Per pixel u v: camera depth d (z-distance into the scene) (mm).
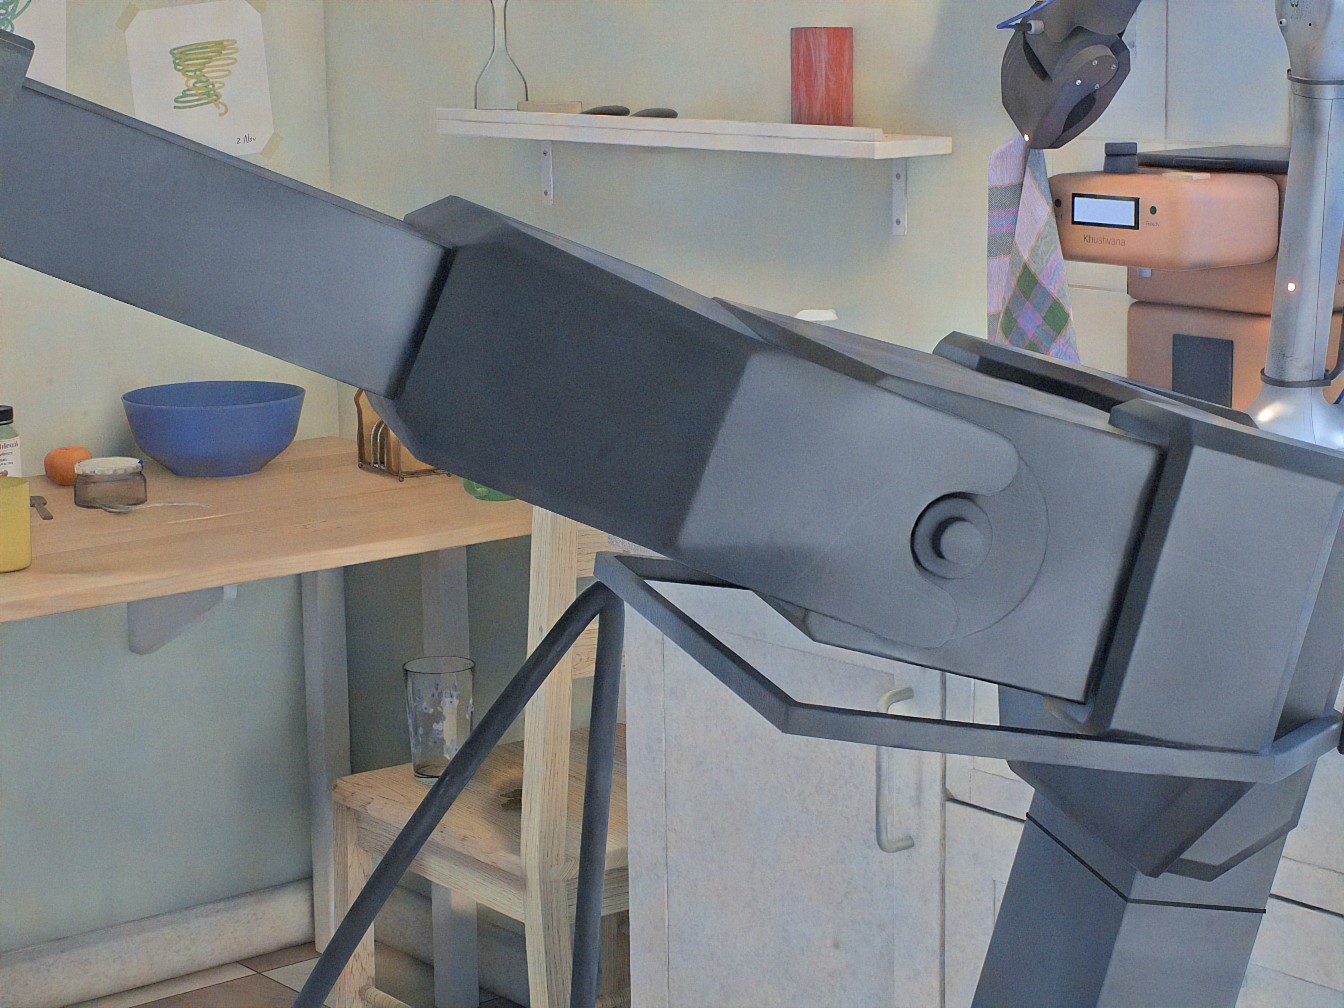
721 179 3340
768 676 2487
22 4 3662
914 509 335
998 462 337
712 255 3370
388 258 347
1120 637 348
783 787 2490
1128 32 2819
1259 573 349
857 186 3162
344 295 347
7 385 3720
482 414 341
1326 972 2042
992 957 423
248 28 3877
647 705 2621
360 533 3313
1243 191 2419
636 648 2623
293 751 4081
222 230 342
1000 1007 416
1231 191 2410
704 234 3377
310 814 4051
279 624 4037
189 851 3992
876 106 3122
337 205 345
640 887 2665
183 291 342
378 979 3970
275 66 3913
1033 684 350
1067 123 2432
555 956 3004
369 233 346
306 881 4107
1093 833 394
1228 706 351
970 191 3028
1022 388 399
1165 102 2796
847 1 3137
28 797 3819
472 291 343
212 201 341
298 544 3254
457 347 343
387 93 3855
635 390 333
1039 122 2407
